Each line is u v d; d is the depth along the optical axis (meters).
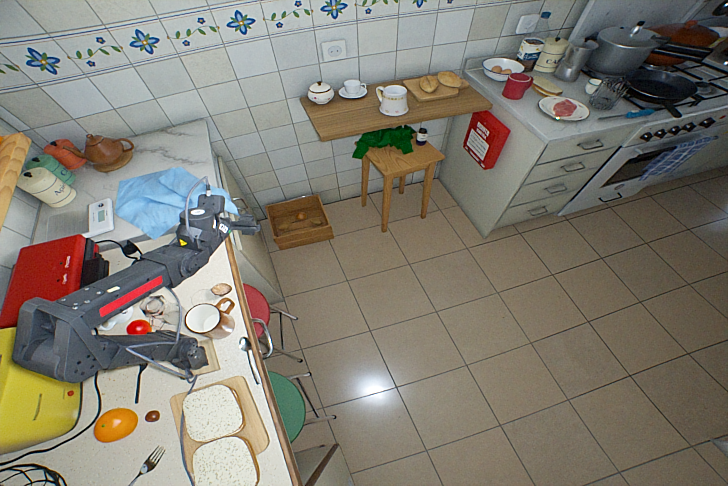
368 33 1.155
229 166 1.581
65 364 0.370
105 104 1.099
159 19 0.916
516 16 1.237
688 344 1.506
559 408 1.383
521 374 1.480
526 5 1.203
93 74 0.996
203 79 1.138
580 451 1.283
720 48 1.466
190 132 1.239
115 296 0.450
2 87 0.952
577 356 1.509
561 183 1.537
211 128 1.349
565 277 1.753
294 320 1.691
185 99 1.188
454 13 1.162
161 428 0.661
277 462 0.620
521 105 1.250
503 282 1.757
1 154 0.519
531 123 1.184
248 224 0.741
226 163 1.557
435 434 1.355
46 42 0.884
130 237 0.963
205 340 0.761
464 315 1.665
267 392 0.702
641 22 1.221
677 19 1.438
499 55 1.381
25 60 0.908
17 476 0.623
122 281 0.471
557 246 1.866
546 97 1.254
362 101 1.294
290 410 0.915
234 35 1.027
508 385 1.456
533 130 1.185
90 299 0.417
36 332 0.406
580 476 1.235
